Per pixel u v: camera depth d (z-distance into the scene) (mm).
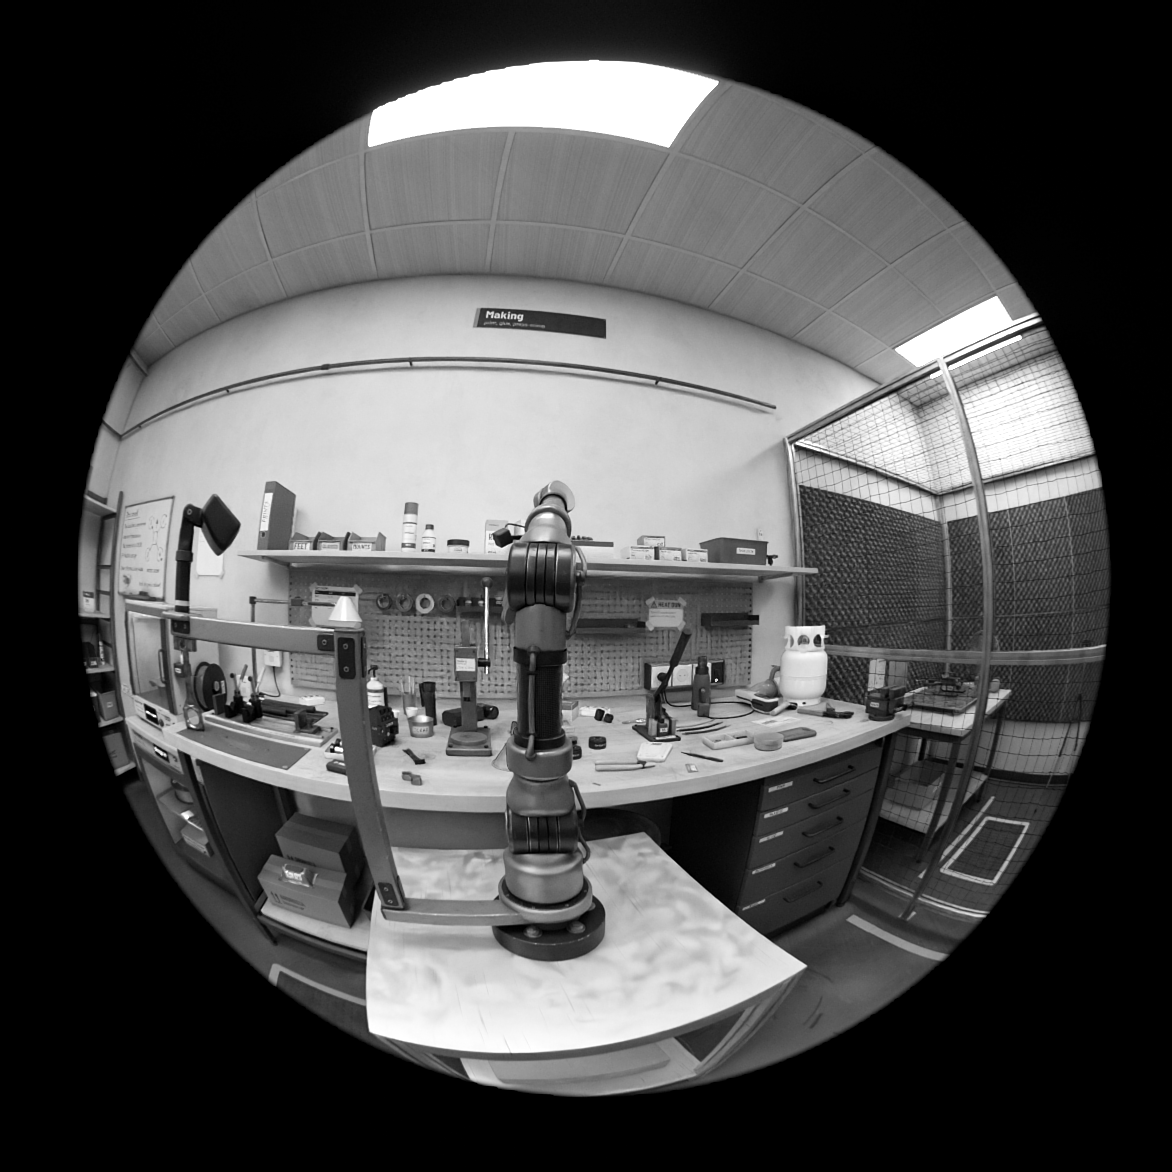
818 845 994
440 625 1489
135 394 896
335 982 500
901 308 1412
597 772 927
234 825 800
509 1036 197
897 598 2108
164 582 1117
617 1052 363
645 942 424
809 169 701
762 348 2005
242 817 884
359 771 373
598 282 1765
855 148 383
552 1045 187
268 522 1132
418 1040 136
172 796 730
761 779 962
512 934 396
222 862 532
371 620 1447
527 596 436
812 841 987
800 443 1954
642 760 969
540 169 949
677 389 1831
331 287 1423
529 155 854
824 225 1042
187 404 1168
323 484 1422
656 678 1622
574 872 441
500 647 1537
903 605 2115
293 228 827
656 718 1257
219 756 585
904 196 531
